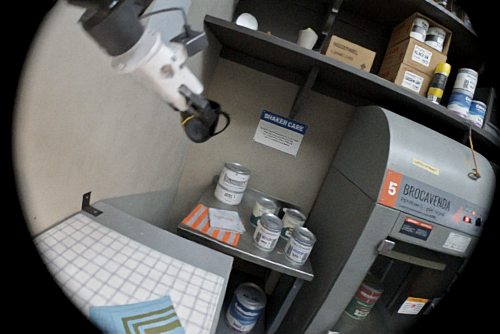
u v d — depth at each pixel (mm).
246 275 1413
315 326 800
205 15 903
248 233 983
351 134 1153
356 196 873
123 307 348
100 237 490
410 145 778
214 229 913
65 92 394
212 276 517
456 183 744
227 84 1327
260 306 984
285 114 1327
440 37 933
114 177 676
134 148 744
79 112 450
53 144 403
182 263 521
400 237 732
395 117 875
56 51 338
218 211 1046
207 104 302
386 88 906
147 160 874
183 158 1336
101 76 480
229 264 582
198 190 1424
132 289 396
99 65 461
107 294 359
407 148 770
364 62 982
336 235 912
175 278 467
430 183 737
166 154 1051
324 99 1301
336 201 1041
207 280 498
